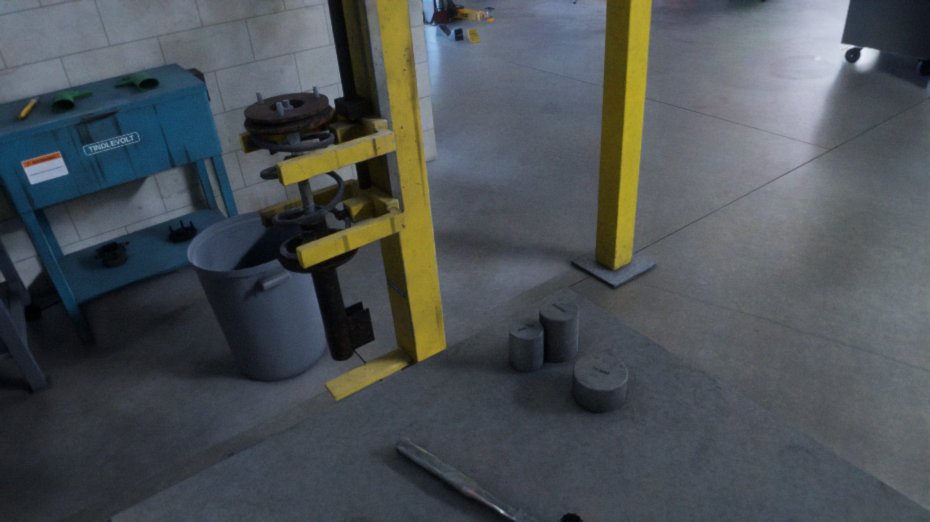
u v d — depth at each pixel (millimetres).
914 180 3134
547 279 2597
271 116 1009
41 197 2143
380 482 707
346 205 1210
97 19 2476
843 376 1980
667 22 6775
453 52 6197
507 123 4274
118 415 2072
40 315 2638
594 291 2499
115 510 1734
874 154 3442
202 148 2418
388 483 705
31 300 2635
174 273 2864
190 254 2031
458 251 2846
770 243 2710
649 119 4154
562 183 3386
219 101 2908
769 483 664
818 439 1771
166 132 2313
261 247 2280
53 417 2081
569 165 3587
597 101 4552
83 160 2179
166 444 1945
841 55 5253
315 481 714
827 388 1941
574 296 992
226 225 2193
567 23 7049
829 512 626
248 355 2102
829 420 1828
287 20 2941
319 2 2996
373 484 705
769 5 7321
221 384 2177
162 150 2330
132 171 2295
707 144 3718
